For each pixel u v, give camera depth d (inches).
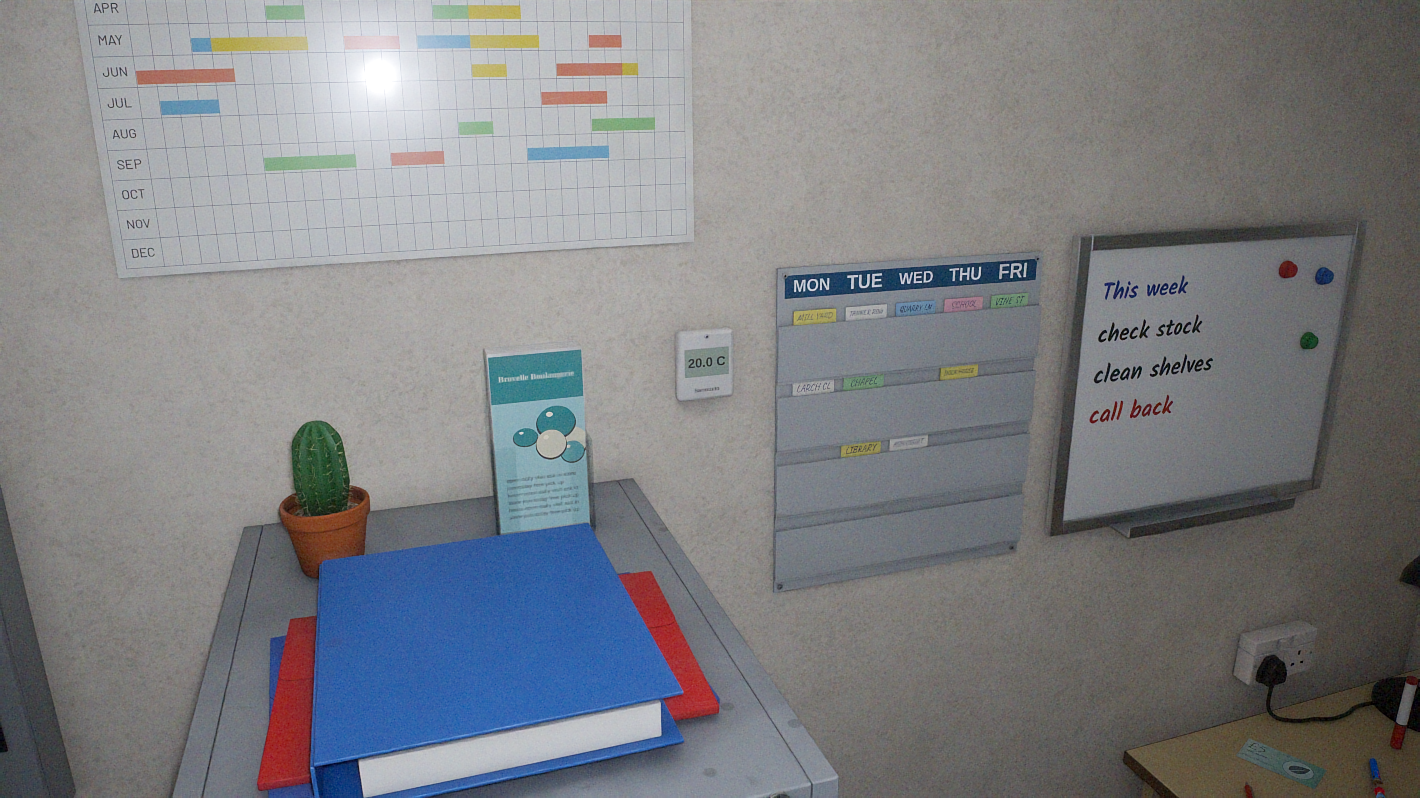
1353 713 68.49
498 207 45.00
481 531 44.81
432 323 45.68
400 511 46.98
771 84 47.51
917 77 49.72
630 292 48.20
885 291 52.22
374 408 45.93
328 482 39.62
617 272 47.73
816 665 57.88
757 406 52.03
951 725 62.51
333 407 45.33
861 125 49.50
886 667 59.55
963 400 55.34
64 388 41.57
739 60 46.71
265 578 40.55
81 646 44.69
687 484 52.02
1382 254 63.10
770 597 55.57
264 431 44.67
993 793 65.42
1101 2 51.75
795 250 50.26
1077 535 61.38
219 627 36.81
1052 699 64.68
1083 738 66.65
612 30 44.39
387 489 47.16
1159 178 55.96
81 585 43.97
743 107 47.40
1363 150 60.20
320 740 26.54
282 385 44.36
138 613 45.10
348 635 31.73
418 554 37.28
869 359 52.76
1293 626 69.29
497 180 44.66
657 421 50.51
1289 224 59.14
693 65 46.11
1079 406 57.99
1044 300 55.78
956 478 56.67
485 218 44.96
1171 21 53.39
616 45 44.63
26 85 38.14
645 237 47.50
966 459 56.52
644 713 28.92
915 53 49.33
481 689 28.85
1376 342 65.11
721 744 30.14
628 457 50.56
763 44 46.85
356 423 45.86
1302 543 68.21
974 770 64.27
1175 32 53.66
